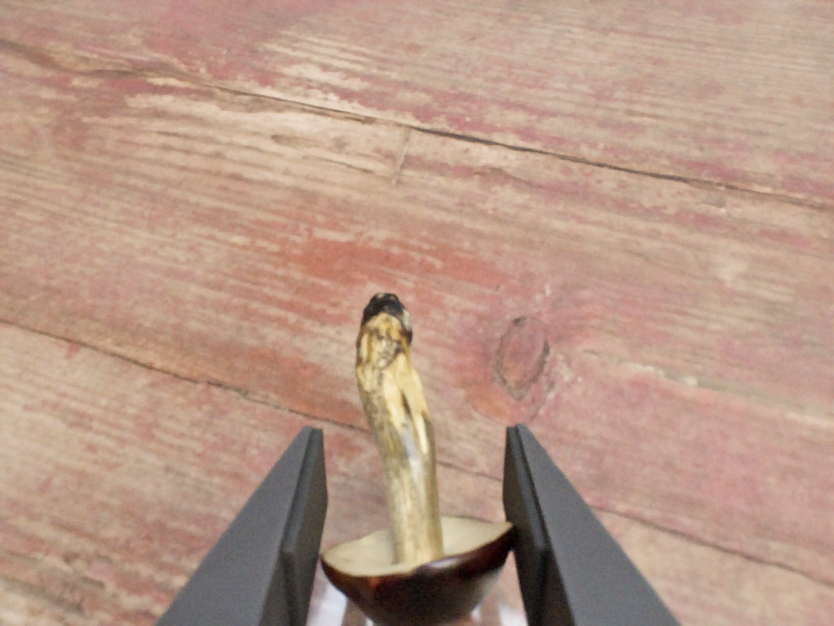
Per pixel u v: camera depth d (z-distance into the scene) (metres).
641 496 0.165
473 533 0.117
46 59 0.310
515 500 0.110
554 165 0.251
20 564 0.158
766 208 0.232
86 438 0.179
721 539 0.157
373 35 0.318
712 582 0.151
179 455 0.175
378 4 0.339
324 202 0.240
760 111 0.270
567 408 0.182
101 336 0.202
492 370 0.190
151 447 0.177
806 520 0.160
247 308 0.208
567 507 0.098
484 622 0.147
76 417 0.183
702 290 0.208
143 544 0.160
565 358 0.192
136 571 0.156
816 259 0.216
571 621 0.080
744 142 0.257
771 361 0.190
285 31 0.323
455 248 0.223
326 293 0.211
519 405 0.182
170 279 0.217
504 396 0.184
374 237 0.227
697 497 0.164
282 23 0.328
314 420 0.181
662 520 0.161
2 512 0.166
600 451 0.173
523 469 0.109
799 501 0.163
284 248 0.225
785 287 0.208
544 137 0.262
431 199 0.240
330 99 0.284
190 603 0.081
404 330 0.131
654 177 0.245
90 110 0.282
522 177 0.247
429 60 0.302
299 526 0.097
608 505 0.163
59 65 0.306
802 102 0.273
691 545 0.157
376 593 0.097
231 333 0.201
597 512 0.162
